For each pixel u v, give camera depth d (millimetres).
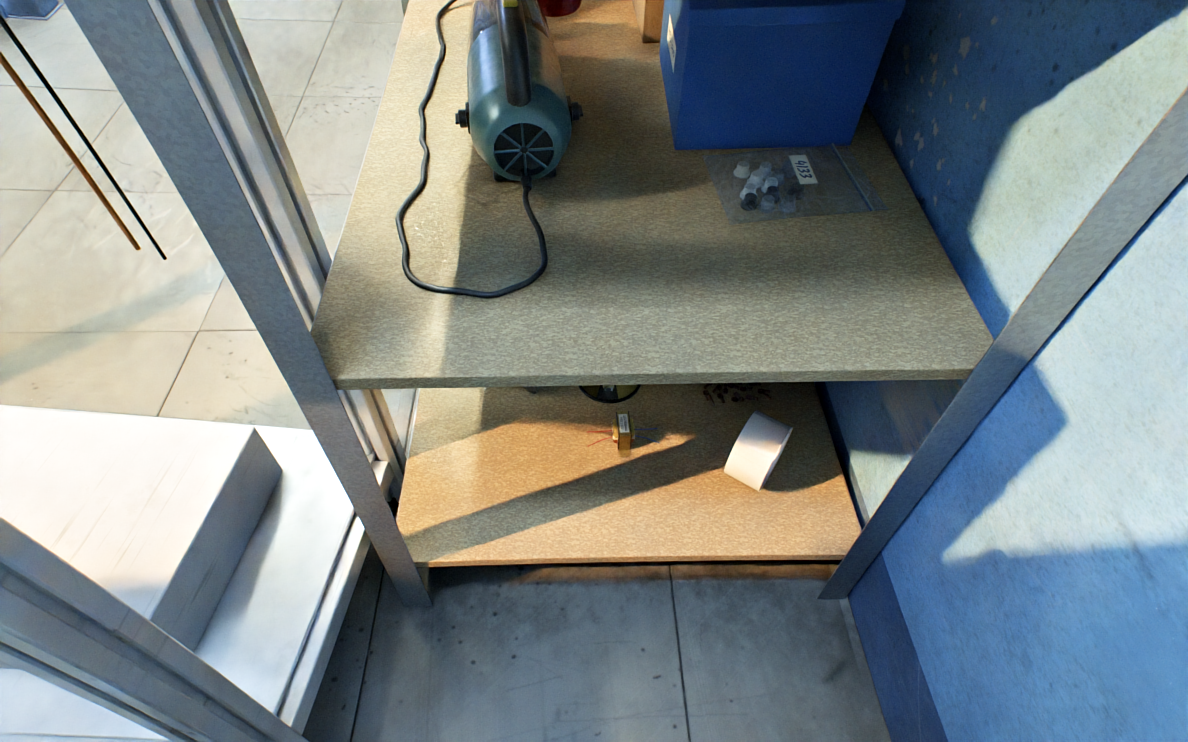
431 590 956
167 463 796
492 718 856
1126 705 498
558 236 686
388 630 923
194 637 759
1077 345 523
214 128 553
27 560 391
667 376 577
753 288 638
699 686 879
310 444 930
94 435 821
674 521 879
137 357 1226
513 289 632
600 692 874
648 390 1015
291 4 2103
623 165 763
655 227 695
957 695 698
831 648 910
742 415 986
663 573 971
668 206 717
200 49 505
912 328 606
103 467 794
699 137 770
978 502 646
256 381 1192
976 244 641
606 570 973
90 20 349
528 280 637
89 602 436
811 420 981
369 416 847
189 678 543
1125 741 502
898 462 794
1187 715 455
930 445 658
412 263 660
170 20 495
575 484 913
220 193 423
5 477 787
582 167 761
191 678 544
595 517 883
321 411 595
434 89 864
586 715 857
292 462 913
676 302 627
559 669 890
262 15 2054
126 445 812
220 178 415
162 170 1573
